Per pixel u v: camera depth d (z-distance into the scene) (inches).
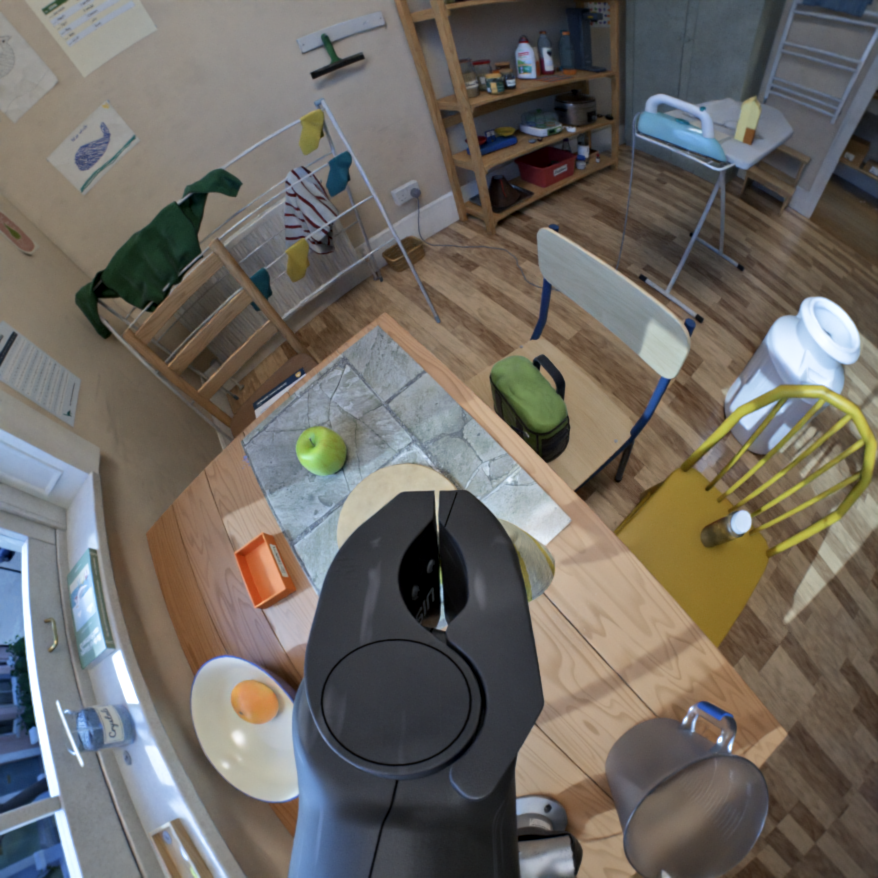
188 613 21.49
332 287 72.13
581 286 27.67
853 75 24.00
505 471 20.95
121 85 20.92
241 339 63.43
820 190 49.28
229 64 27.97
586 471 31.74
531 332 60.31
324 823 1.98
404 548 4.83
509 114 61.87
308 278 64.43
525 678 3.07
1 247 17.51
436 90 49.82
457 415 23.08
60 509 20.18
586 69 51.05
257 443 25.96
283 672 18.55
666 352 23.25
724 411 46.69
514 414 29.92
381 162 57.56
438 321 65.13
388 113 49.66
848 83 25.84
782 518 20.58
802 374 27.32
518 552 11.23
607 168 79.31
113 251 36.93
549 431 28.10
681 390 49.96
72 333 27.60
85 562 16.71
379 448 23.37
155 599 21.56
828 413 40.19
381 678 3.14
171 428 42.55
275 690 17.60
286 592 20.18
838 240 52.96
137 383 39.19
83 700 12.05
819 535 34.02
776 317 50.03
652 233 65.02
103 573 16.97
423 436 23.02
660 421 48.99
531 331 60.40
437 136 57.69
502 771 2.21
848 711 20.98
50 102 16.37
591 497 47.34
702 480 28.45
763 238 58.55
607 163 74.25
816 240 54.72
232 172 42.42
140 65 20.60
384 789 2.34
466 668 3.23
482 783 2.12
